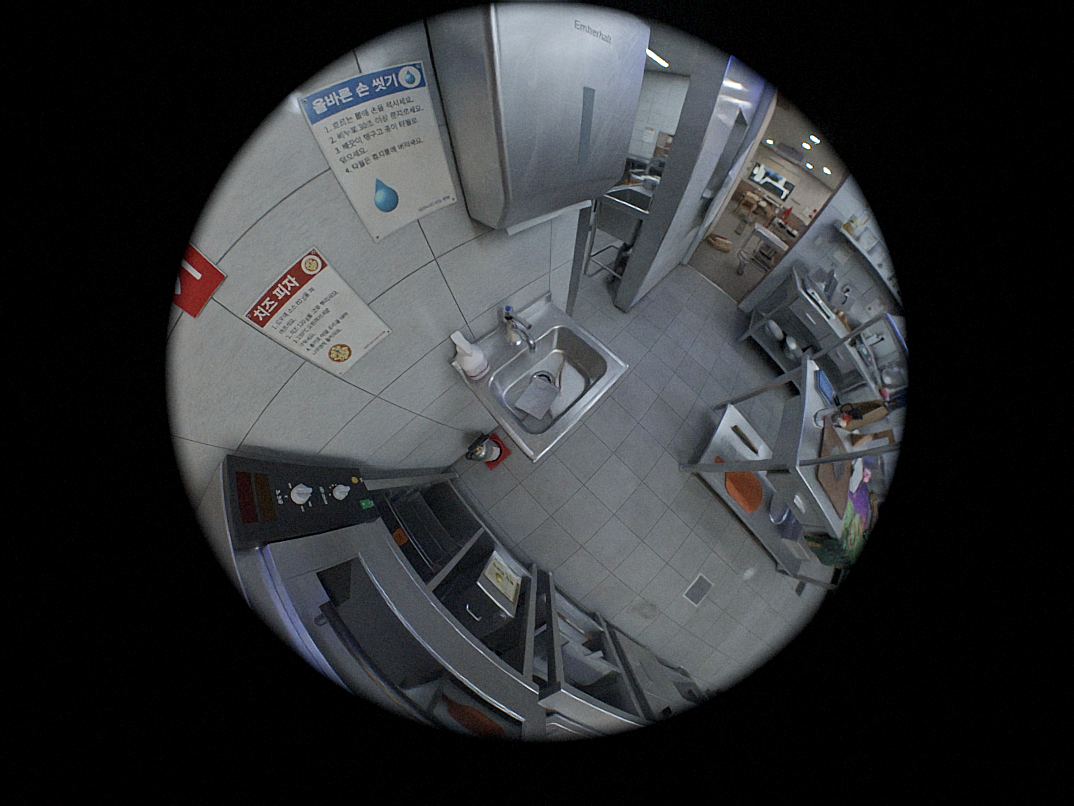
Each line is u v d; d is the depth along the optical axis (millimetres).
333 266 185
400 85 74
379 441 517
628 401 1406
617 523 1052
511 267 451
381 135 112
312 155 77
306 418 272
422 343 419
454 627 272
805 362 564
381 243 218
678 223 1051
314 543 180
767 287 1405
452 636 242
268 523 125
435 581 389
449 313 420
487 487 1177
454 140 161
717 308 1831
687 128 452
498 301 510
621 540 999
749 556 776
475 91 90
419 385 506
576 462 1239
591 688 275
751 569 717
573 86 104
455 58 60
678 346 1604
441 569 454
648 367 1520
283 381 201
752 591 616
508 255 417
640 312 1770
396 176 164
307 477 266
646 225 1050
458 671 147
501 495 1155
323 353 244
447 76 81
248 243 77
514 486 1180
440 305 386
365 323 281
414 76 73
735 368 1496
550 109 122
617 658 400
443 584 742
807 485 331
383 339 333
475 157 167
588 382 679
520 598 846
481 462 1247
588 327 1693
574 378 687
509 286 497
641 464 1209
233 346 108
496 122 115
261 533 103
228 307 86
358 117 79
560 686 183
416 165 169
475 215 265
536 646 415
